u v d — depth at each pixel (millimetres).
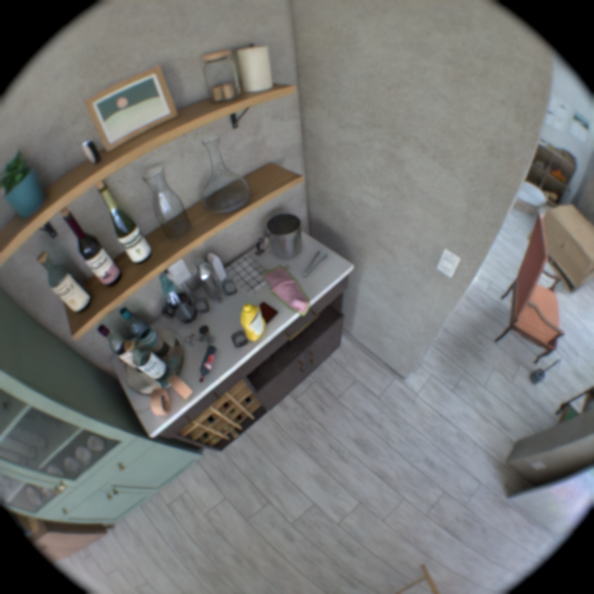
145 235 962
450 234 952
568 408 1404
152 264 863
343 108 927
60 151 549
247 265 1367
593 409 822
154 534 1351
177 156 864
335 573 1194
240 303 1250
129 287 815
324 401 1896
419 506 1401
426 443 1644
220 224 945
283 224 1391
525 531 1063
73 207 686
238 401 1442
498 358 1916
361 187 1155
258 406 1686
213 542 1348
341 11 596
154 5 415
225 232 1254
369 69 726
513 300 1902
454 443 1610
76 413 674
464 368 1914
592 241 1939
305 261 1362
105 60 464
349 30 646
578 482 725
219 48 678
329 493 1529
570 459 884
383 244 1285
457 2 334
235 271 1350
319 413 1849
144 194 861
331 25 667
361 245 1415
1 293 567
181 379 1059
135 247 805
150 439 1087
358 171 1105
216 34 630
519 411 1640
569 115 1999
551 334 1596
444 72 561
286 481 1595
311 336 1614
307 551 1305
